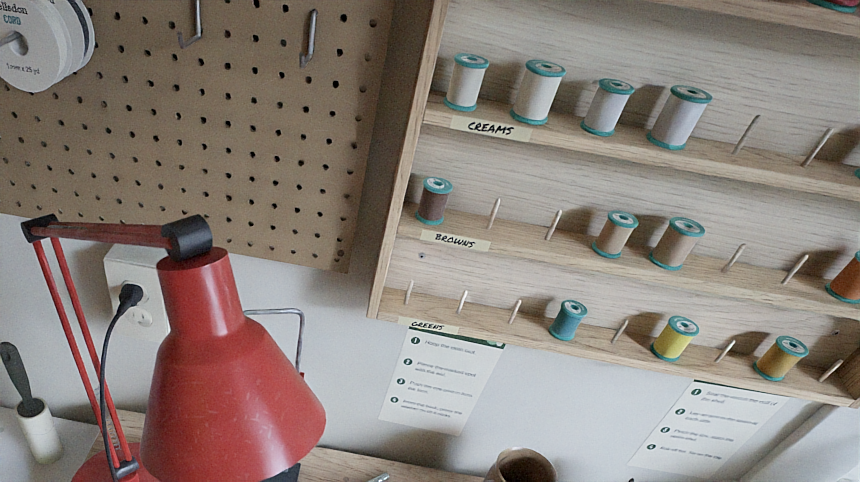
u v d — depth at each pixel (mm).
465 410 820
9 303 805
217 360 340
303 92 521
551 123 493
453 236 564
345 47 489
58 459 880
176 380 345
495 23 473
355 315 728
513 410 806
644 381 732
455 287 667
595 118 480
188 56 513
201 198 615
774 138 502
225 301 338
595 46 474
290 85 518
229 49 504
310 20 478
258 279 710
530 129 481
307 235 628
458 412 825
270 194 600
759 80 473
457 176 572
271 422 354
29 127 585
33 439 828
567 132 483
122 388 903
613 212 553
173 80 530
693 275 561
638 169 539
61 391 932
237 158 576
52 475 861
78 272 745
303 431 370
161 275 329
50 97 559
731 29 451
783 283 569
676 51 467
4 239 724
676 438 796
